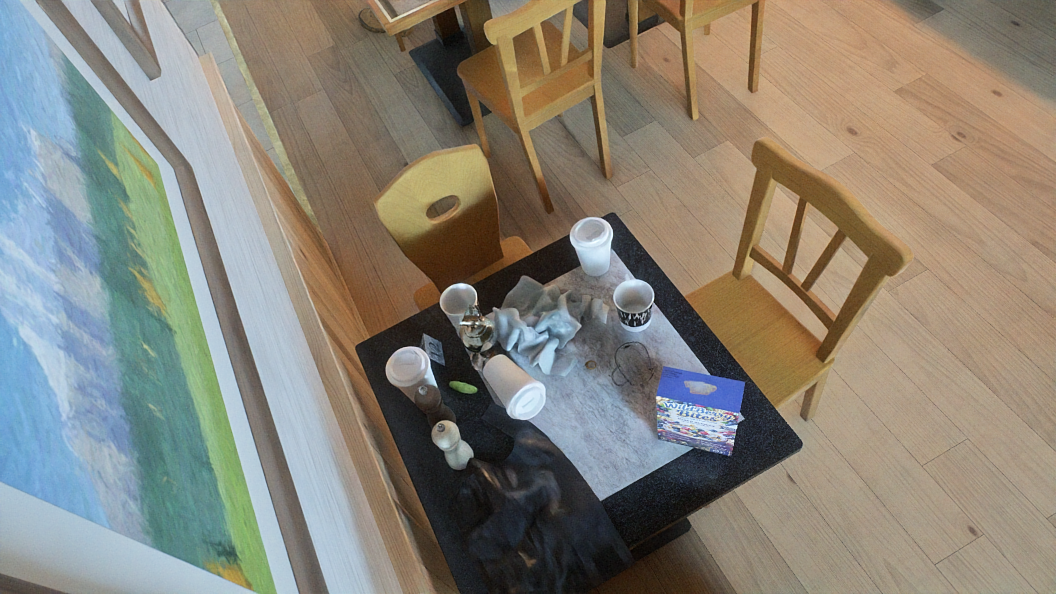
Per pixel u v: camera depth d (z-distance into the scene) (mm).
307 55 3601
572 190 2801
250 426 819
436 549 1636
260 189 1764
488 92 2512
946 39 2878
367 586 993
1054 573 1818
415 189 1828
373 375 1615
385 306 2659
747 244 1817
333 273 2569
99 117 864
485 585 1319
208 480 633
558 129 2997
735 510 2041
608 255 1602
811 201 1565
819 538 1962
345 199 2999
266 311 1263
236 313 949
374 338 1669
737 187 2664
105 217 716
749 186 2656
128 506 486
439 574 1505
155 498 527
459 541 1377
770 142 1605
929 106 2708
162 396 630
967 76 2754
